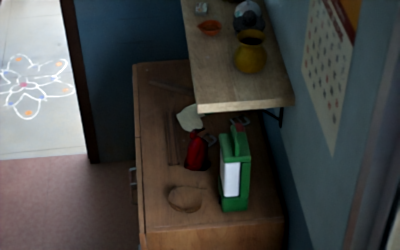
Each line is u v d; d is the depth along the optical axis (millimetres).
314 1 1371
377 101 1040
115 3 2605
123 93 2925
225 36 1833
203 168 1974
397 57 944
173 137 2085
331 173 1344
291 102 1635
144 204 1887
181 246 1863
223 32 1848
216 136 2086
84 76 2841
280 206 1860
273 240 1873
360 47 1097
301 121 1584
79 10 2616
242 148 1724
